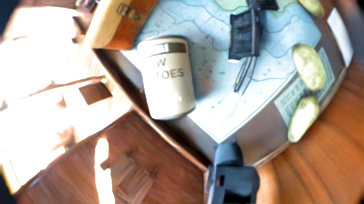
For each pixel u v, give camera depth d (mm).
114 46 164
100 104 1234
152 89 147
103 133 867
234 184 111
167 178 1025
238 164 173
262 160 228
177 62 140
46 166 250
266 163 224
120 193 575
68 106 2152
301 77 136
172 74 140
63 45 1173
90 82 1103
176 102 150
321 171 78
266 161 225
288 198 103
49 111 1519
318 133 133
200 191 1142
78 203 296
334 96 118
